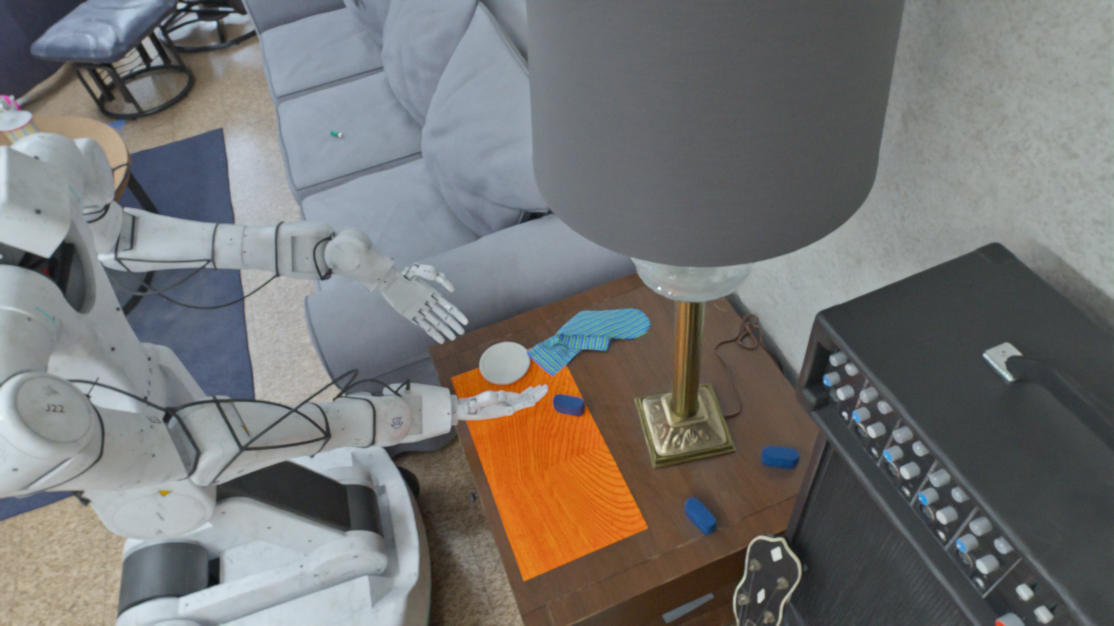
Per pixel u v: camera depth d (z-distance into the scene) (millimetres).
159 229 1263
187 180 2994
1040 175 773
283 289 2534
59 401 742
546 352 1481
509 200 1759
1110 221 716
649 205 712
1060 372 596
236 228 1306
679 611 1561
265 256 1308
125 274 2655
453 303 1649
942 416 625
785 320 1442
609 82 642
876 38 631
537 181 848
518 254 1680
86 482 799
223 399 974
